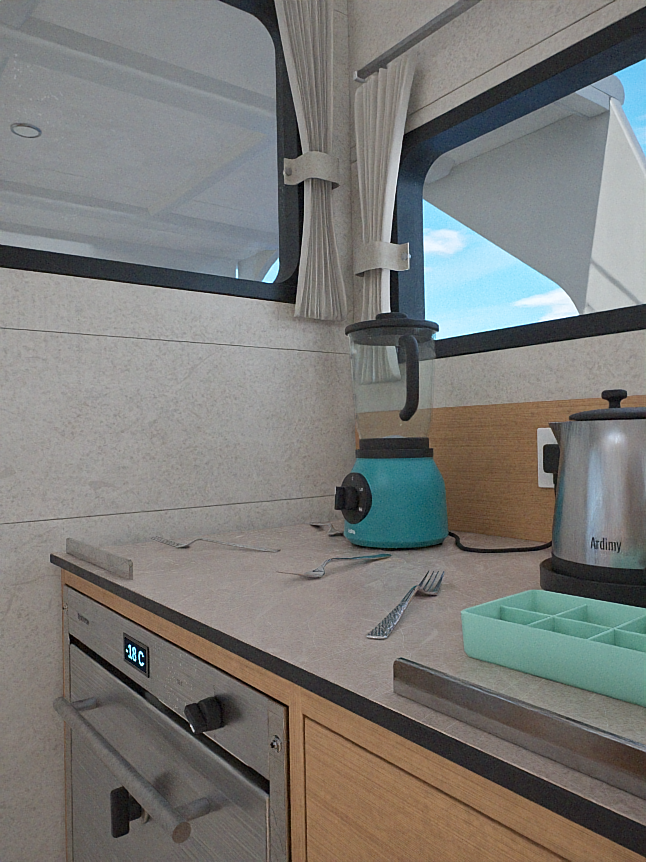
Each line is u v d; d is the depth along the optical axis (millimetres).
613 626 485
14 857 931
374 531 908
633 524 594
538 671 427
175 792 647
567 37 939
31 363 957
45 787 957
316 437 1257
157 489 1067
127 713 747
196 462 1108
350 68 1318
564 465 657
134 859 734
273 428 1200
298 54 1210
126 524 1036
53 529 971
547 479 938
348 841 440
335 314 1243
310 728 473
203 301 1122
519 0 1002
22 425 948
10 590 935
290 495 1219
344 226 1307
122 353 1037
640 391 860
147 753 702
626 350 875
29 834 943
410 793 393
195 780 613
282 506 1208
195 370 1110
